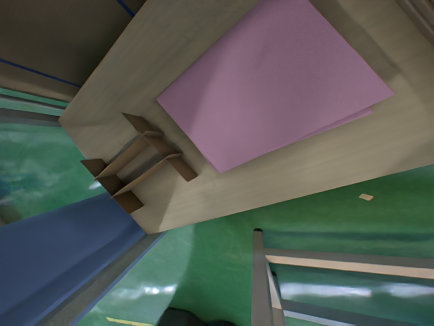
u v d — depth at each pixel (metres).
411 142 0.202
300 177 0.263
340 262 0.333
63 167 0.870
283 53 0.193
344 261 0.331
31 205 1.194
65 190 0.937
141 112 0.343
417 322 0.435
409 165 0.209
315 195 0.435
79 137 0.447
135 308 1.059
